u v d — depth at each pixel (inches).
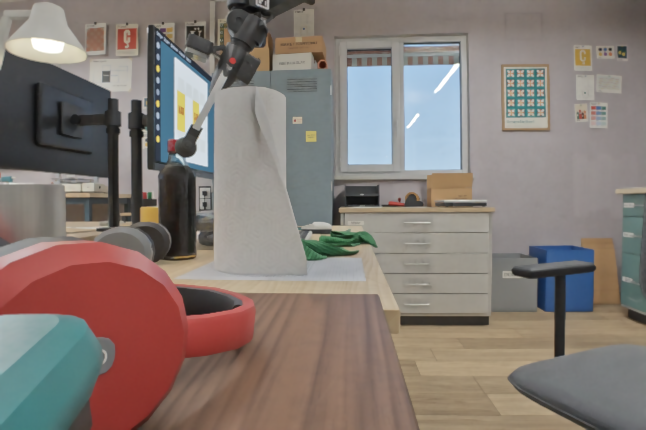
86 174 54.72
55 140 47.49
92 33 142.47
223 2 139.79
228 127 25.17
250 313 8.77
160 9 141.56
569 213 132.43
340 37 138.42
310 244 30.60
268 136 24.43
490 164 134.10
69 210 145.65
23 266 4.59
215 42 140.28
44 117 45.62
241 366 8.55
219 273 24.46
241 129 24.82
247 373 8.20
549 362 35.53
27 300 4.48
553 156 132.46
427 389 71.85
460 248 106.92
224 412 6.63
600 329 102.33
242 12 30.80
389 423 6.27
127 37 141.47
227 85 30.67
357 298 14.59
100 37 142.18
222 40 138.73
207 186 136.27
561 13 131.23
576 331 101.43
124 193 143.89
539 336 98.56
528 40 132.28
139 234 22.02
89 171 55.35
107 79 143.53
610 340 93.93
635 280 105.63
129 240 21.77
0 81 40.23
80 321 3.24
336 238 39.78
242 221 24.41
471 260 106.77
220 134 25.64
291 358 9.00
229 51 30.42
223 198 25.12
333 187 132.69
